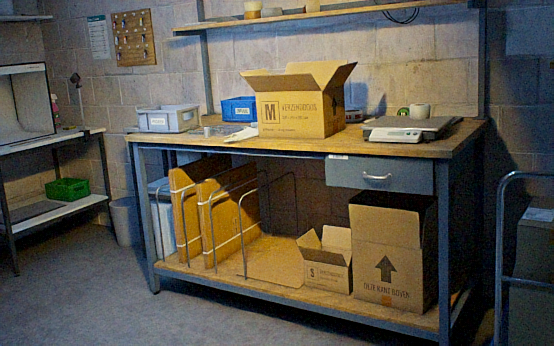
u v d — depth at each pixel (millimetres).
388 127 2184
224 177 2975
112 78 3952
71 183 4272
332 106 2387
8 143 3582
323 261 2520
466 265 2701
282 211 3355
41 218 3693
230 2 3228
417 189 2055
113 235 4141
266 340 2526
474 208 2619
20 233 3516
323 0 2892
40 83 3861
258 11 2938
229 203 3028
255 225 3271
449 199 2018
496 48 2471
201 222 2860
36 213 3792
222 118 3060
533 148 2476
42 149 3621
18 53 4148
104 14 3846
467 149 2421
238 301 2927
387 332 2509
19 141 3646
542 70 2386
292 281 2665
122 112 3972
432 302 2368
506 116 2510
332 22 2891
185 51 3507
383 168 2114
